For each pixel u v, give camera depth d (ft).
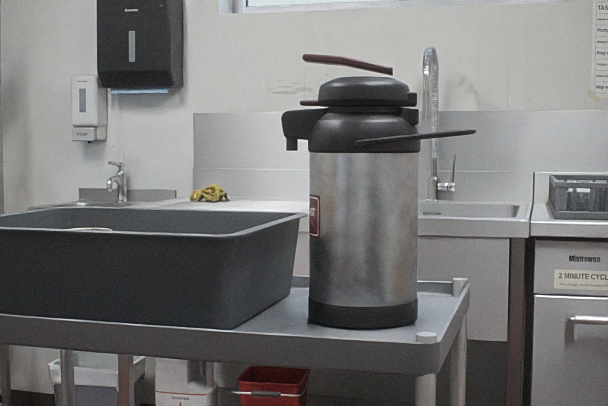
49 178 10.958
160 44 9.964
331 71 9.883
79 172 10.836
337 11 9.816
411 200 3.912
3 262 3.964
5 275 3.973
